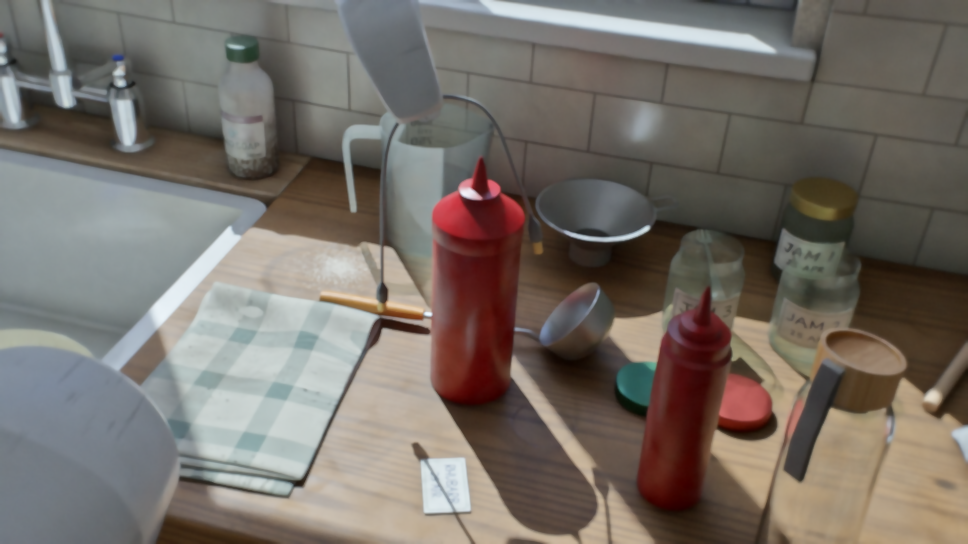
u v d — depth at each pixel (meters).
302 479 0.885
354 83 1.280
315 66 1.283
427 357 1.031
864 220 1.185
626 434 0.952
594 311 0.988
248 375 0.991
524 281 1.144
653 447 0.852
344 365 1.002
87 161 1.332
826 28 1.094
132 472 0.398
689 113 1.175
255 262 1.155
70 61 1.326
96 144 1.358
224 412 0.948
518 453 0.926
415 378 1.004
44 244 1.388
